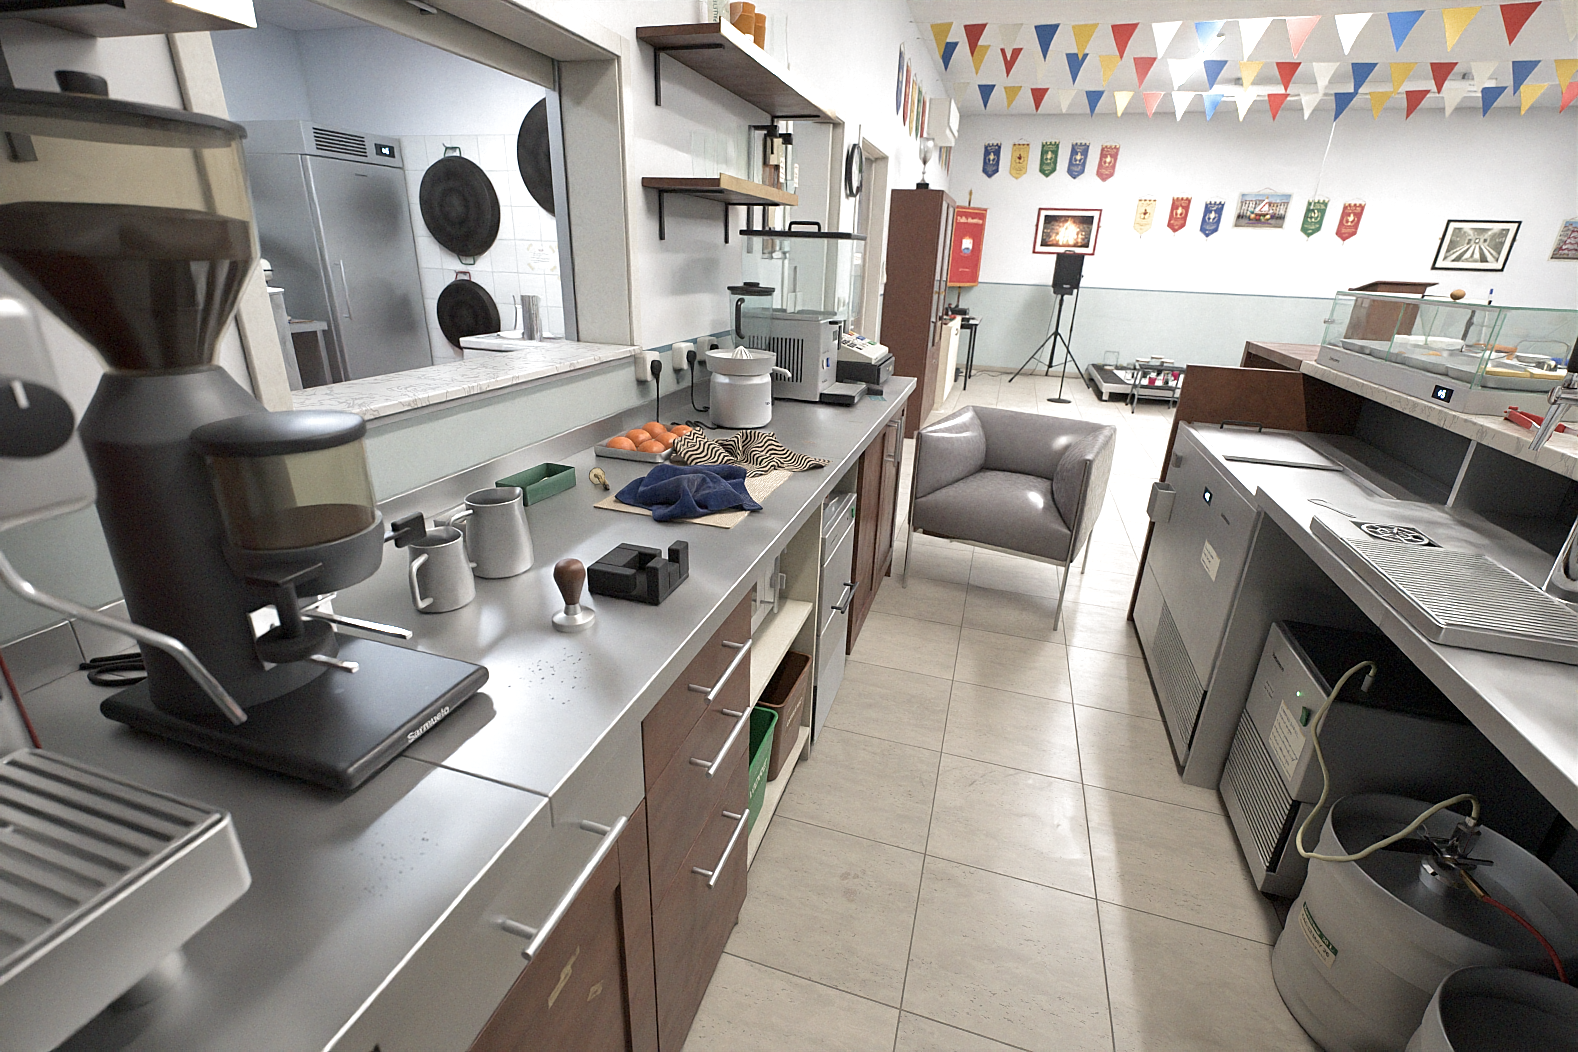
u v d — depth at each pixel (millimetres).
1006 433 3207
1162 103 7345
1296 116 7431
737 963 1447
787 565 1833
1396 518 1497
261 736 649
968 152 8447
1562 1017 1060
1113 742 2158
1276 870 1595
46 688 753
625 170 1715
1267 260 7928
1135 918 1580
